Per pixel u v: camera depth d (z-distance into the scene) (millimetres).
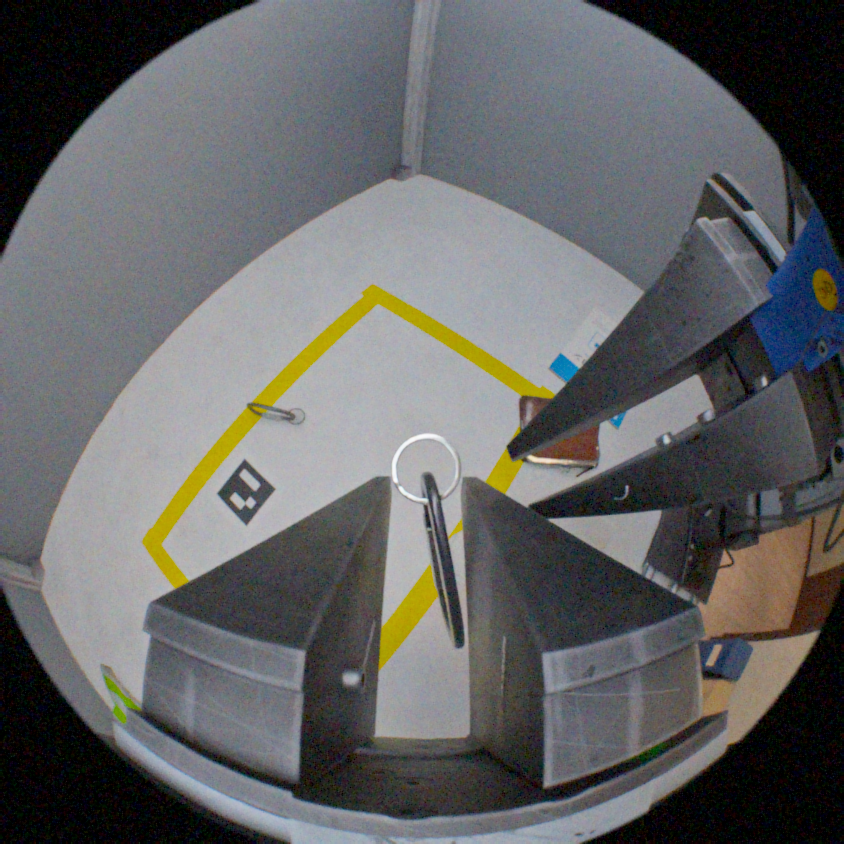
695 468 56
